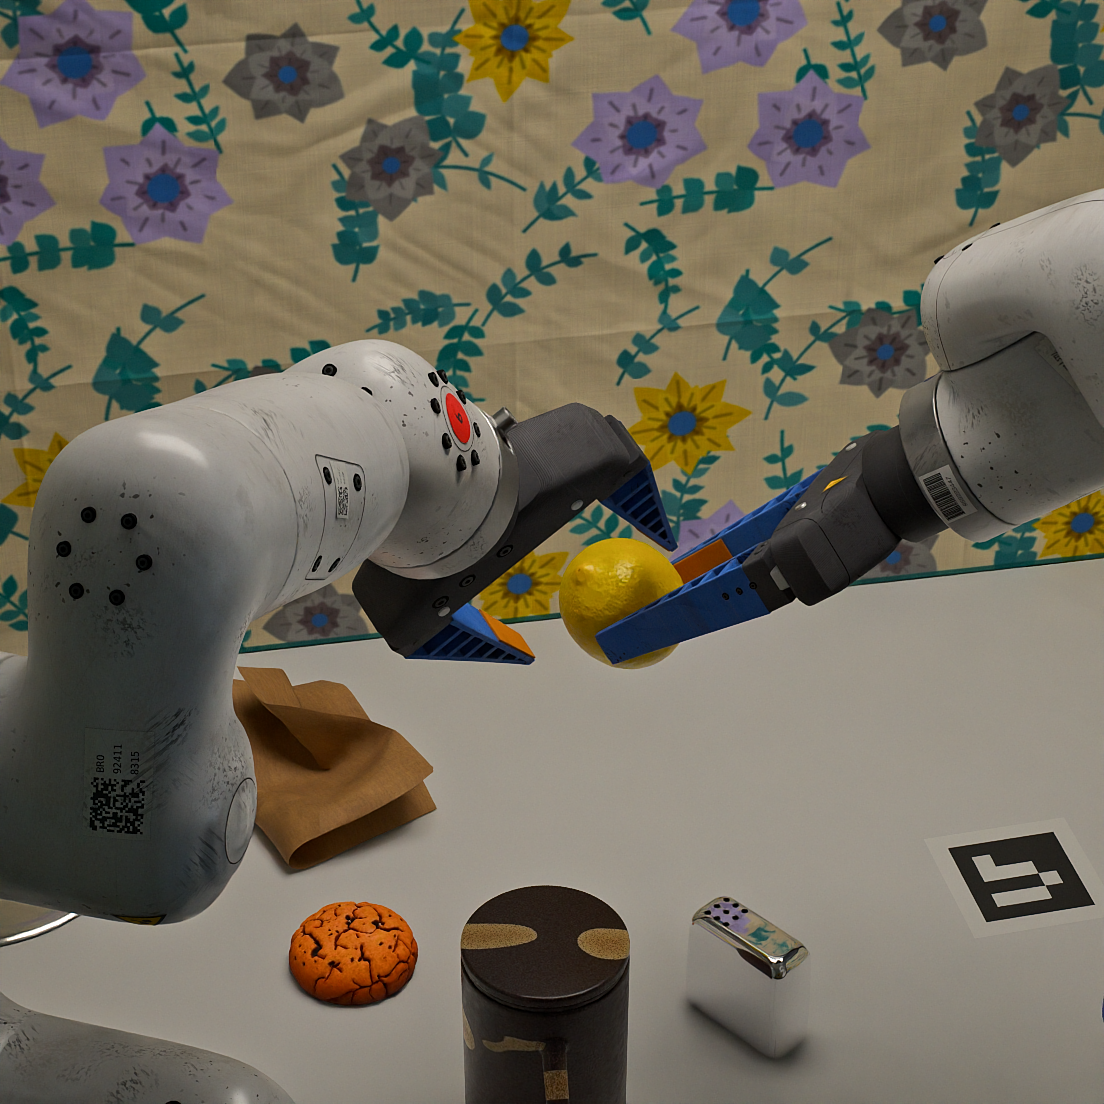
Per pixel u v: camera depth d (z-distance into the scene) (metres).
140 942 1.546
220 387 0.997
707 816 1.635
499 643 1.303
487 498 1.134
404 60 1.557
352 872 1.594
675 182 1.633
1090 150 1.673
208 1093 1.028
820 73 1.610
